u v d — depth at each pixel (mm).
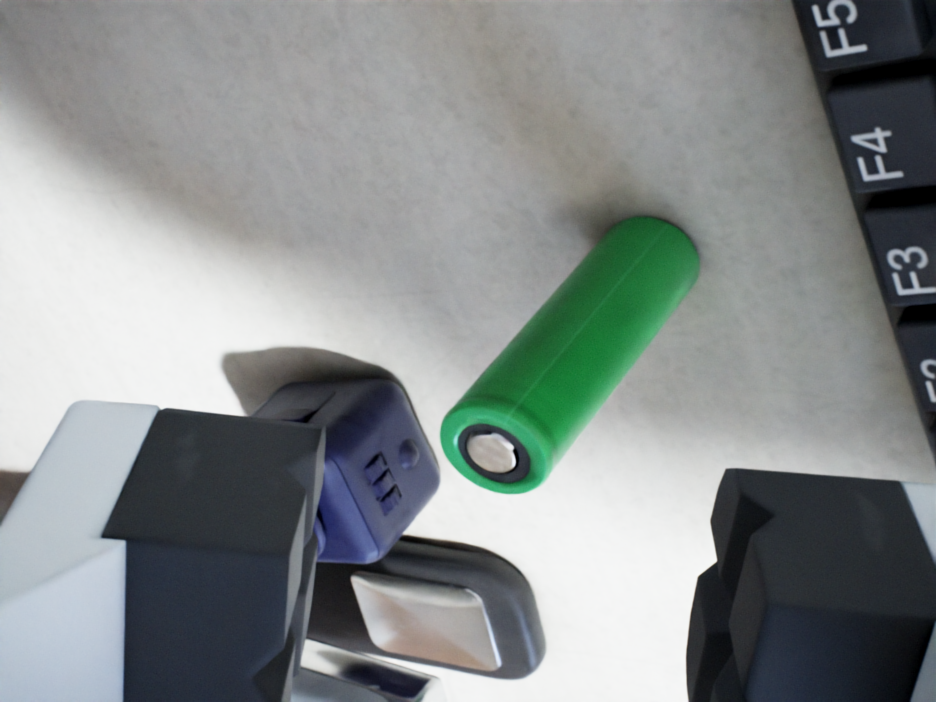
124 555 81
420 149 299
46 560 78
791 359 289
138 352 371
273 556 81
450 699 396
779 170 267
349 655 348
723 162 271
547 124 282
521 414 237
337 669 344
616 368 257
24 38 328
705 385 301
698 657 98
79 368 385
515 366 246
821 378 288
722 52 259
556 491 336
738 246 279
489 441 241
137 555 81
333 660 347
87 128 335
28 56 331
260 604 83
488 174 295
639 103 271
